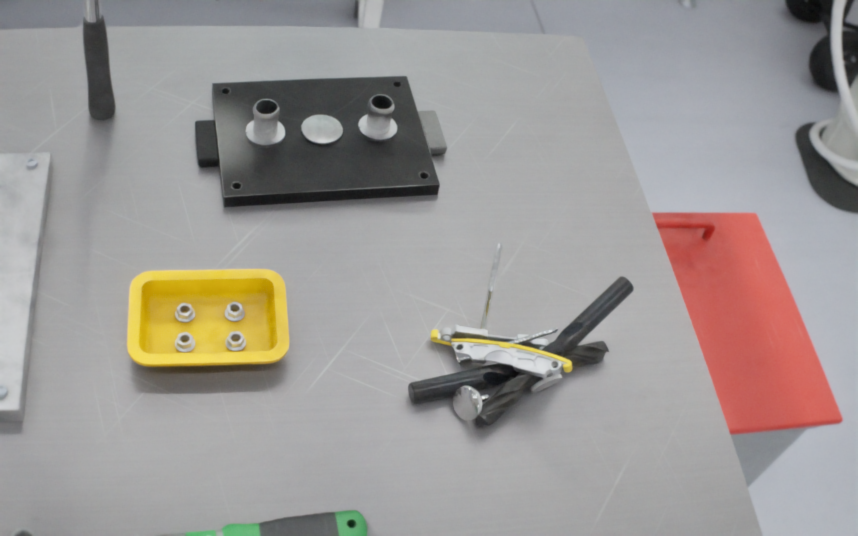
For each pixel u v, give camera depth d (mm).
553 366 854
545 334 887
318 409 841
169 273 877
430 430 843
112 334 857
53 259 898
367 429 835
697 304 1385
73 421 797
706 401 903
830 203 2459
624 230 1027
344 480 802
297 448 814
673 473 849
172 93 1061
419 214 999
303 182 982
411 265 955
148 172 983
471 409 844
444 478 816
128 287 891
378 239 970
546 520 804
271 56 1122
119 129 1016
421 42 1176
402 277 945
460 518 795
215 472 789
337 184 987
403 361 884
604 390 895
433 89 1124
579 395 888
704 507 831
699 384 914
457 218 1003
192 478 782
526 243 995
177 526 754
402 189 1001
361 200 999
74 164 976
